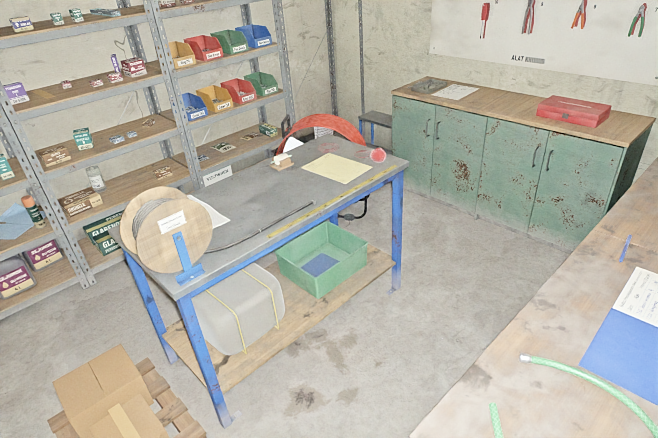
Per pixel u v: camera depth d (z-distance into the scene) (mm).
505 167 2838
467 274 2733
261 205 1946
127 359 1986
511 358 1030
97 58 2815
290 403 2070
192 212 1489
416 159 3359
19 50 2525
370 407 2024
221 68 3437
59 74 2703
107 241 2930
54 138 2809
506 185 2889
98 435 1761
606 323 1084
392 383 2121
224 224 1838
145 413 1829
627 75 2518
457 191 3204
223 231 1795
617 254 1310
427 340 2324
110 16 2473
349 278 2451
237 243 1702
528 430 883
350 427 1949
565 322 1108
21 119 2300
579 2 2536
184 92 3298
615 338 1046
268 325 2114
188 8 2690
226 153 3362
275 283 2089
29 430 2047
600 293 1183
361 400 2057
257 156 3992
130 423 1795
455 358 2217
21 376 2313
